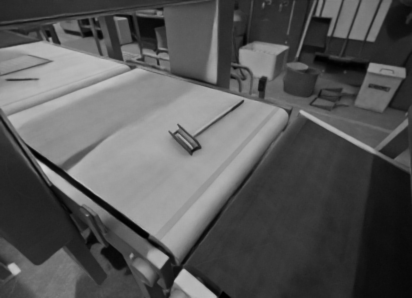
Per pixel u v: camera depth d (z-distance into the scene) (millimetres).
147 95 849
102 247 1109
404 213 544
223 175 523
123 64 1129
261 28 2960
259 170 557
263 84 816
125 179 510
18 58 1194
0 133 381
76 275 1006
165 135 645
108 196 471
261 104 797
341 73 2720
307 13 2541
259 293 358
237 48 2951
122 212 440
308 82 2319
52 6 377
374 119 2087
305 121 728
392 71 2022
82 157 568
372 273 421
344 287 392
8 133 392
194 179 511
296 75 2318
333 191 544
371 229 490
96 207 451
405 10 2136
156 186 494
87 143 614
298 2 2577
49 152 583
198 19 812
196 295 340
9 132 394
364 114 2159
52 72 1042
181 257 407
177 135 645
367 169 629
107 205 546
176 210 445
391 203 558
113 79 975
